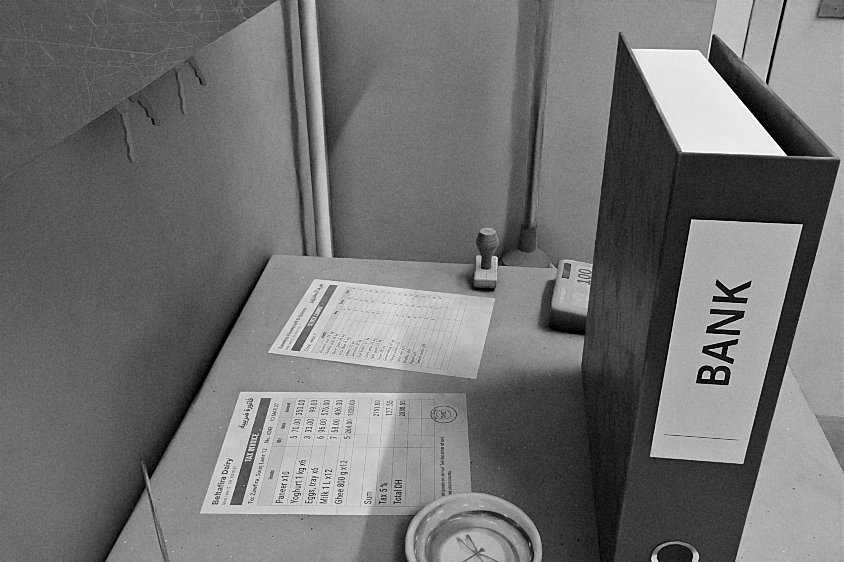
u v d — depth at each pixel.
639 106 0.495
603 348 0.606
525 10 1.138
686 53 0.596
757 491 0.628
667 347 0.422
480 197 1.293
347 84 1.219
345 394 0.732
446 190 1.293
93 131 0.534
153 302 0.643
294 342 0.804
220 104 0.775
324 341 0.805
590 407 0.670
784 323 0.407
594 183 1.261
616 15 1.129
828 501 0.619
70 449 0.525
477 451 0.667
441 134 1.245
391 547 0.580
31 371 0.475
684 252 0.395
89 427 0.549
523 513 0.577
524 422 0.699
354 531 0.593
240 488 0.630
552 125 1.220
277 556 0.573
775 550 0.578
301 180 1.116
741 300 0.402
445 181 1.285
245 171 0.864
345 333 0.818
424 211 1.316
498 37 1.161
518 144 1.241
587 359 0.715
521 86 1.194
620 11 1.126
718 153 0.371
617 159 0.585
